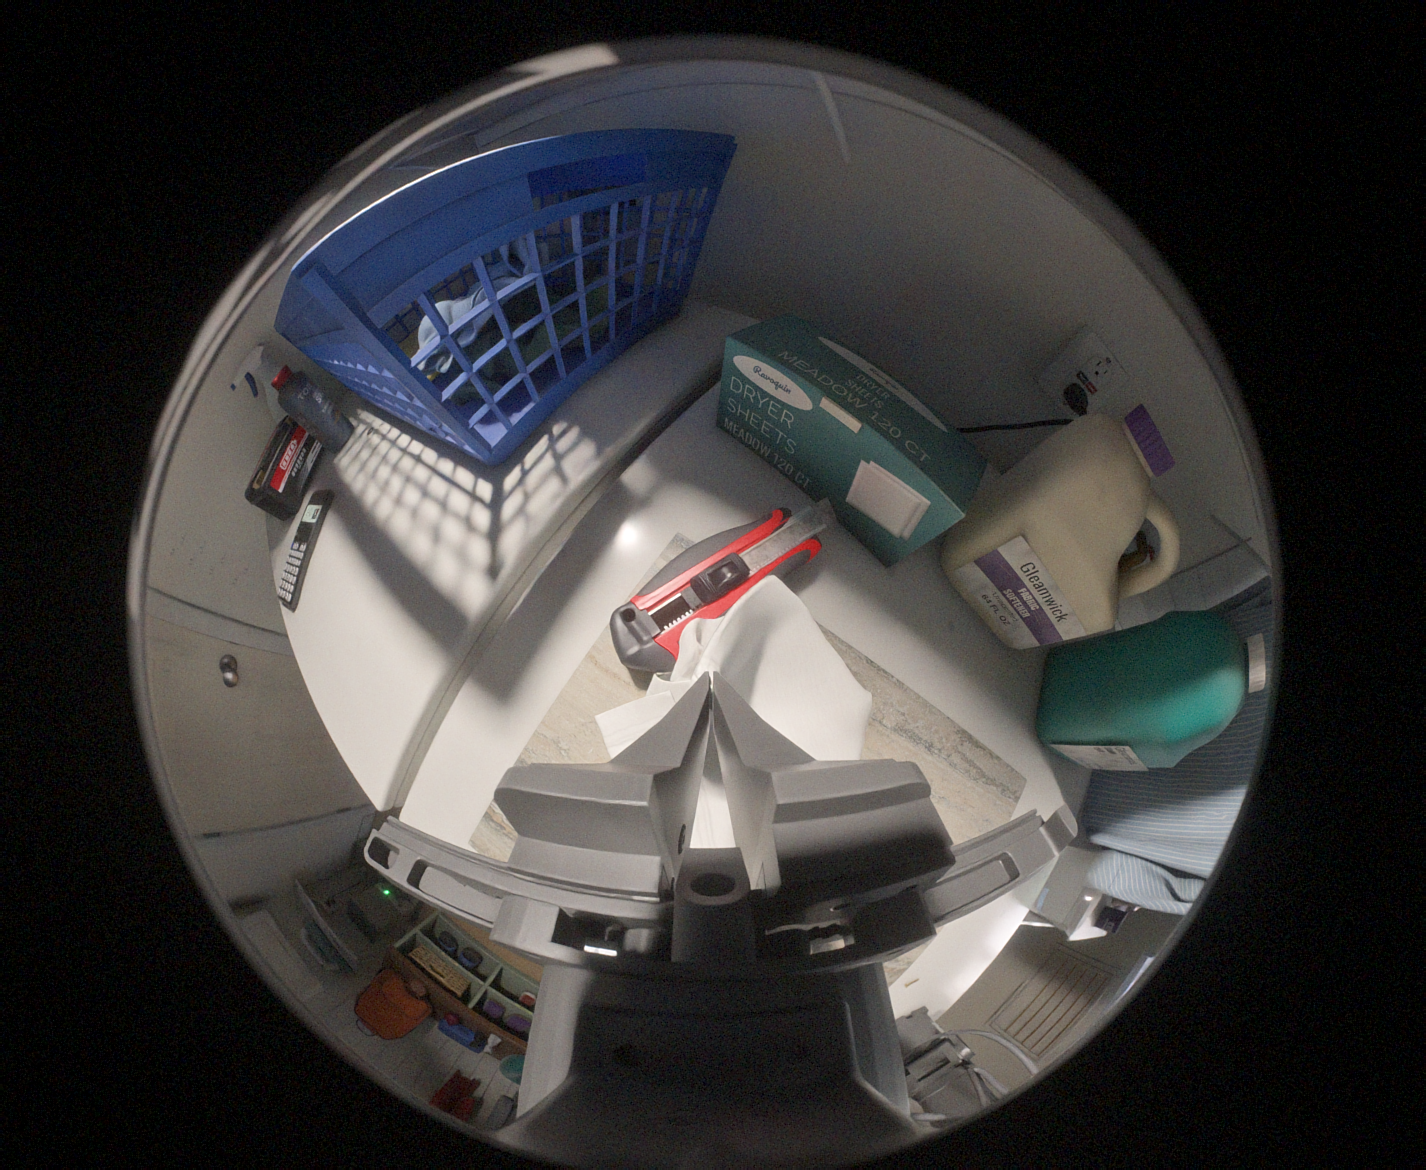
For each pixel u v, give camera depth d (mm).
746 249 287
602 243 141
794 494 254
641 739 78
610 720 204
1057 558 140
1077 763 198
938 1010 124
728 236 274
